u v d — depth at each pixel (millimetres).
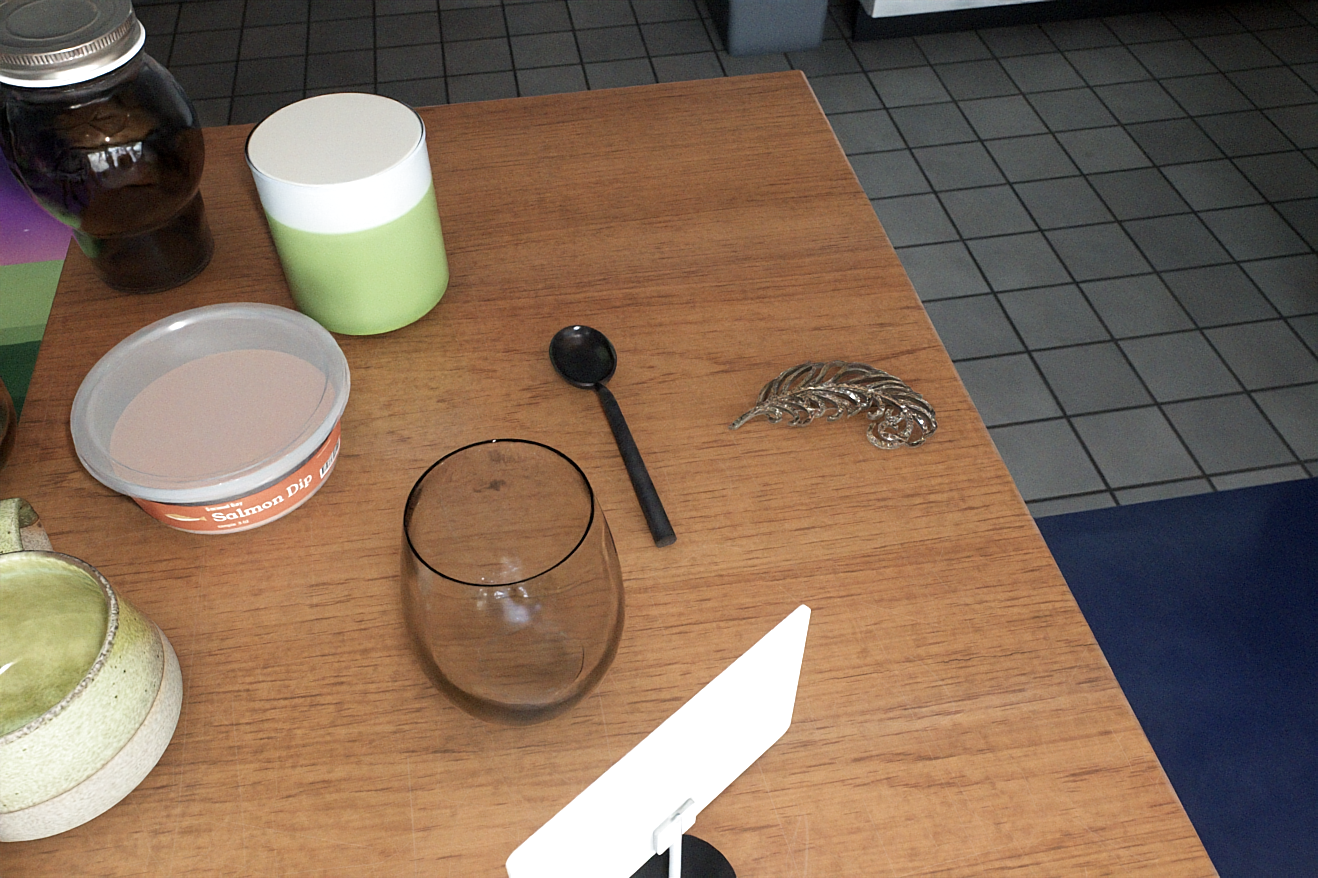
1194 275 2006
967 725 432
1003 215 2130
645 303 601
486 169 686
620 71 2497
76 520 504
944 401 550
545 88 2451
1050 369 1847
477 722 435
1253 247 2058
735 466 522
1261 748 1393
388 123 545
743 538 494
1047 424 1764
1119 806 410
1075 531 1622
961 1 2450
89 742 381
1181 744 1397
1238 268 2018
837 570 482
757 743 357
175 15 2682
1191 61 2503
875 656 453
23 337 585
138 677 397
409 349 578
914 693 442
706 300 602
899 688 443
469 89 2450
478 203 663
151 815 411
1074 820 407
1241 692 1445
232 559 488
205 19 2668
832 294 605
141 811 412
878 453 527
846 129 2333
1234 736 1404
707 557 487
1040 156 2261
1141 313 1939
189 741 430
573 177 680
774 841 402
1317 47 2538
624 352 575
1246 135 2304
